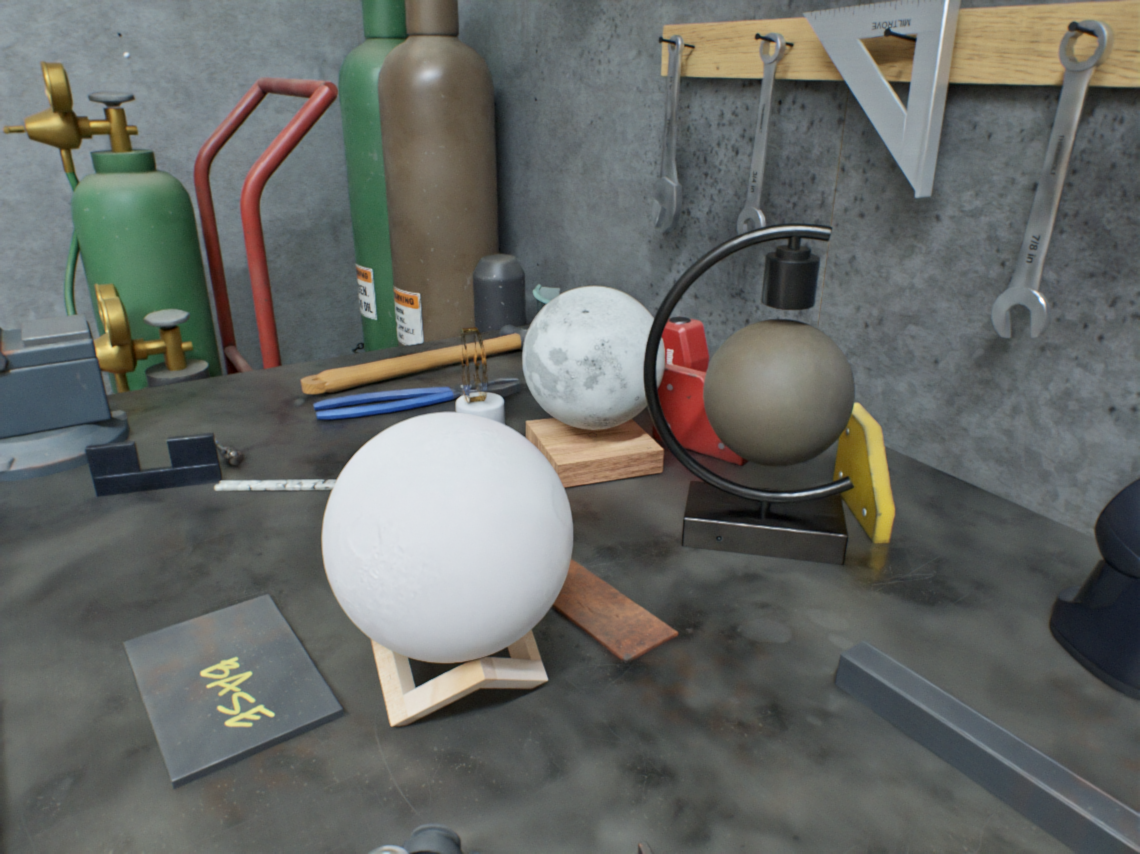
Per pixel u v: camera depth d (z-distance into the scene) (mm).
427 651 459
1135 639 529
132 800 460
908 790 469
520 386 1055
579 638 592
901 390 948
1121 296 729
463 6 1651
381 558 435
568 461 794
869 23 827
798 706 531
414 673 557
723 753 494
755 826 447
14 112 1497
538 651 549
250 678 542
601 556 691
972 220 832
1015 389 831
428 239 1518
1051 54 720
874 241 937
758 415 622
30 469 812
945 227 859
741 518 694
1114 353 744
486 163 1515
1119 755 494
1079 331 765
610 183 1349
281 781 473
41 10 1467
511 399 1013
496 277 1408
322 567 674
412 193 1491
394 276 1605
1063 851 433
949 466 915
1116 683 544
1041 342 798
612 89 1293
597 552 697
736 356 637
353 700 533
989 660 573
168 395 1019
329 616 614
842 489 687
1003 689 546
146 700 523
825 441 637
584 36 1326
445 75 1414
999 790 462
